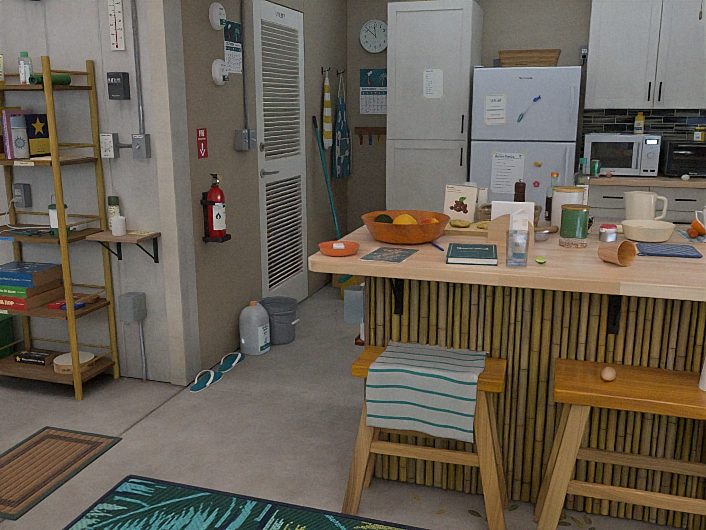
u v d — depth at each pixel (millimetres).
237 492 2532
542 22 5079
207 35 3457
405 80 4889
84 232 3339
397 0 5360
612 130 5087
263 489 2552
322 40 5019
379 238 2448
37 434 2966
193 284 3490
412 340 2448
